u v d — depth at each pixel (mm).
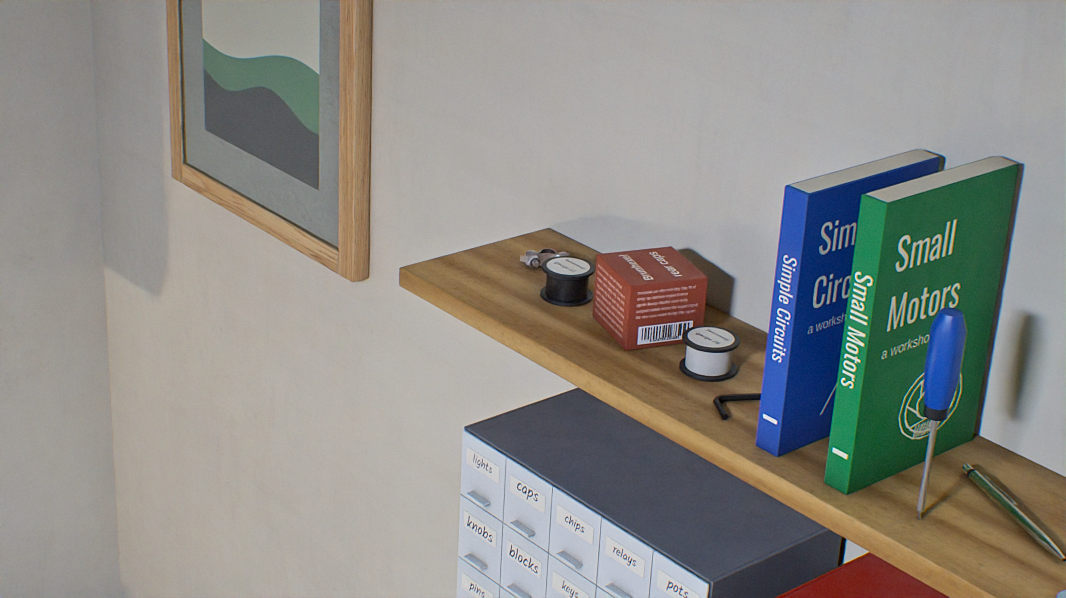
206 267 2434
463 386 2029
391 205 2056
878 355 1333
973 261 1373
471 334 1994
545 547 1666
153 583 2808
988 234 1373
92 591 2876
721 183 1637
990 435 1465
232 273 2382
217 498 2569
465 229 1957
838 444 1365
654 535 1564
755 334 1629
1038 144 1365
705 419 1473
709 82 1619
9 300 2597
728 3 1579
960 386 1423
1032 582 1271
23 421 2683
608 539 1589
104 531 2851
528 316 1640
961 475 1408
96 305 2696
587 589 1631
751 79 1579
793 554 1564
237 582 2581
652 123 1689
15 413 2669
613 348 1588
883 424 1369
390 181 2047
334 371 2238
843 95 1502
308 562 2404
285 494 2410
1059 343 1392
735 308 1661
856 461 1363
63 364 2694
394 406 2150
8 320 2608
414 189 2014
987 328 1419
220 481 2549
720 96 1613
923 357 1373
